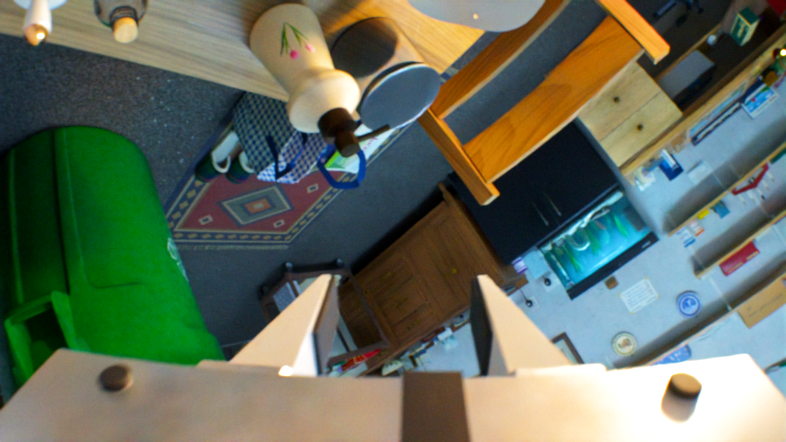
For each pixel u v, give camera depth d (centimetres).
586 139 266.2
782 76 185.1
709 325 211.2
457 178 289.4
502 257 265.9
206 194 178.8
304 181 210.7
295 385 6.8
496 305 12.5
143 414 6.0
